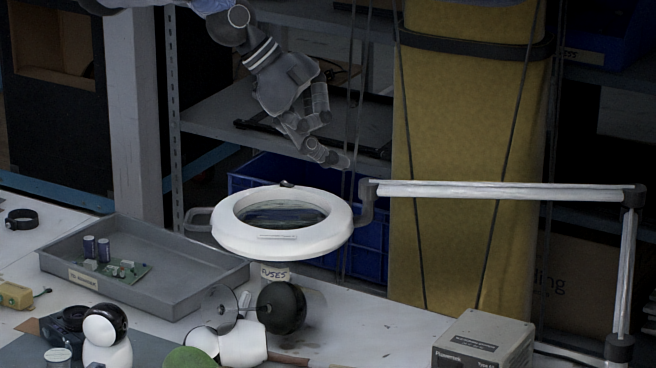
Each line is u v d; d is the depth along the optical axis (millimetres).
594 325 3852
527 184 2048
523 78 2933
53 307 2666
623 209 2043
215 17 2377
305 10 3940
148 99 4223
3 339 2576
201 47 4672
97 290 2700
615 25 3750
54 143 4584
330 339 2541
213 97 4408
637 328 3902
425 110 3257
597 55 3498
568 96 4599
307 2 3995
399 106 3297
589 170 3861
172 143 4318
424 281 3142
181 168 4340
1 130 5061
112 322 2369
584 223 3683
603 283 3788
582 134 4035
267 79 2405
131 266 2762
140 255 2817
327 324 2584
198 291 2615
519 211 3282
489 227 3315
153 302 2614
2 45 4535
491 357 2294
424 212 3370
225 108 4333
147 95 4214
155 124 4281
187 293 2685
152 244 2853
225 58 4794
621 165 3881
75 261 2772
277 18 3938
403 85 3006
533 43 3112
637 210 2036
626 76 3468
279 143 4106
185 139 4735
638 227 3607
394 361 2474
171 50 4178
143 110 4218
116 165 4324
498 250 3334
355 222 2101
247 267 2710
